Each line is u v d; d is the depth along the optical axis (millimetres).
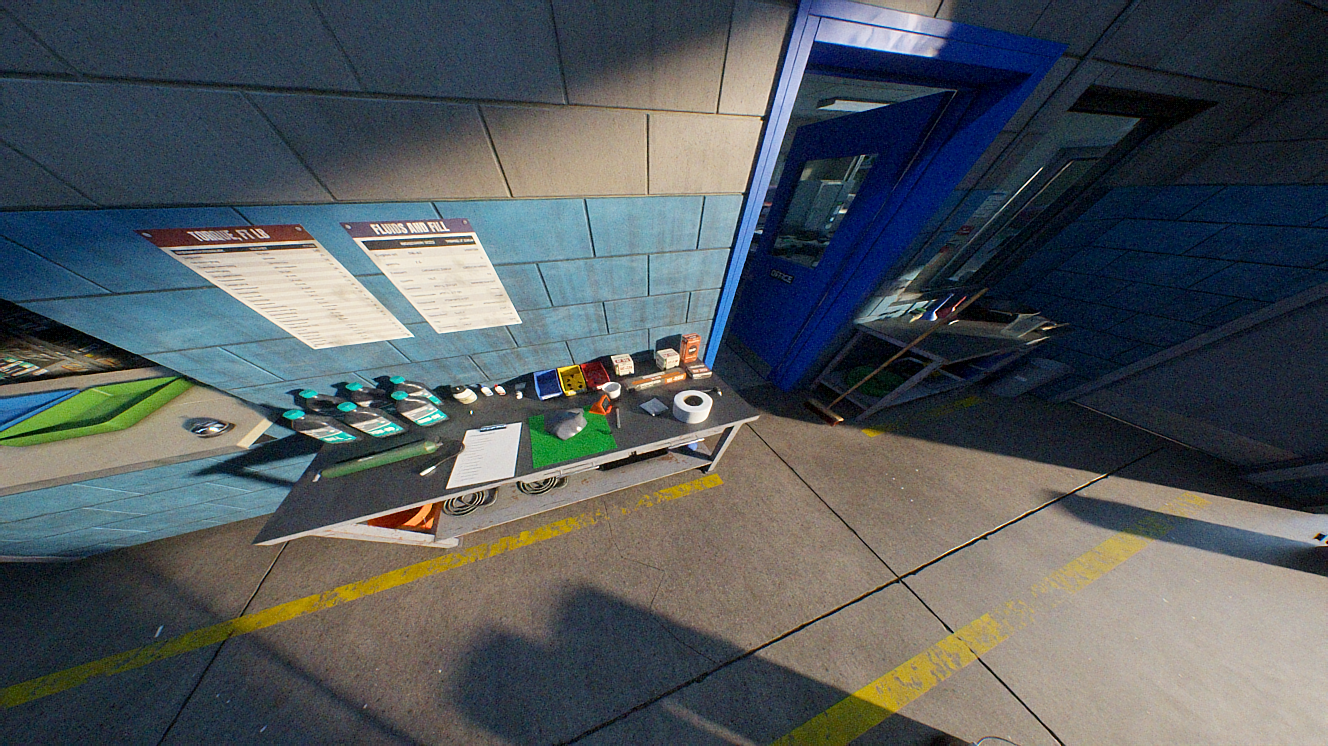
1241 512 1491
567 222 797
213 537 1434
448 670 1031
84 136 467
